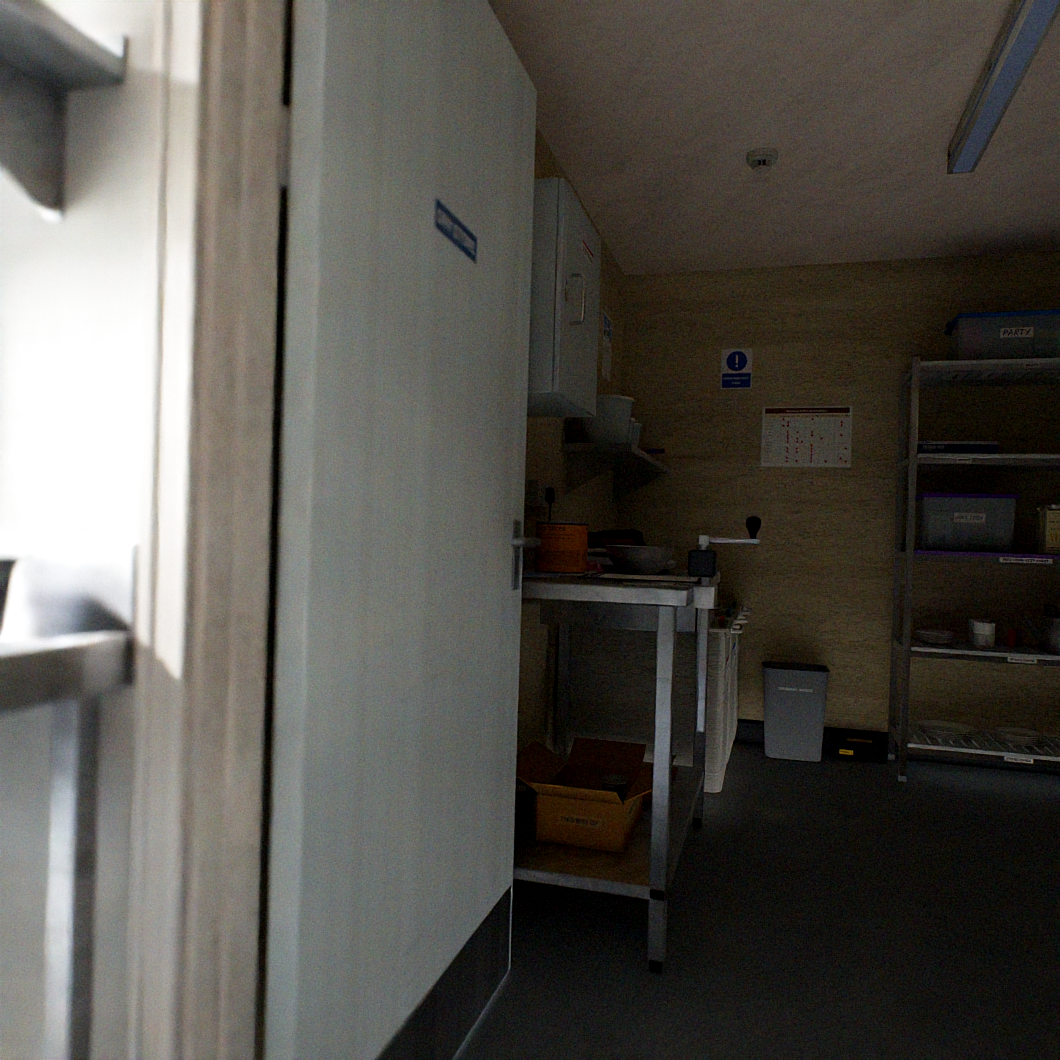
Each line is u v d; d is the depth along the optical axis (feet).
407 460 4.351
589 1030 5.680
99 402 3.252
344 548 3.747
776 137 9.215
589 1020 5.796
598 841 7.173
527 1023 5.739
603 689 10.333
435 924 4.919
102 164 3.251
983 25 7.108
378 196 3.953
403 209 4.214
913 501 11.711
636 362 14.261
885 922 7.420
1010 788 11.602
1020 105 8.386
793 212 11.327
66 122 3.296
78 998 3.052
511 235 5.872
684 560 14.023
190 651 3.104
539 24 7.285
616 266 13.611
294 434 3.484
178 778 3.070
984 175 10.007
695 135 9.225
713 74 7.992
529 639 9.460
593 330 7.819
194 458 3.089
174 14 3.079
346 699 3.808
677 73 7.994
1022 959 6.833
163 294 3.090
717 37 7.396
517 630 6.302
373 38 3.858
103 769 3.243
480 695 5.551
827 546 13.379
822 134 9.114
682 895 7.846
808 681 12.599
